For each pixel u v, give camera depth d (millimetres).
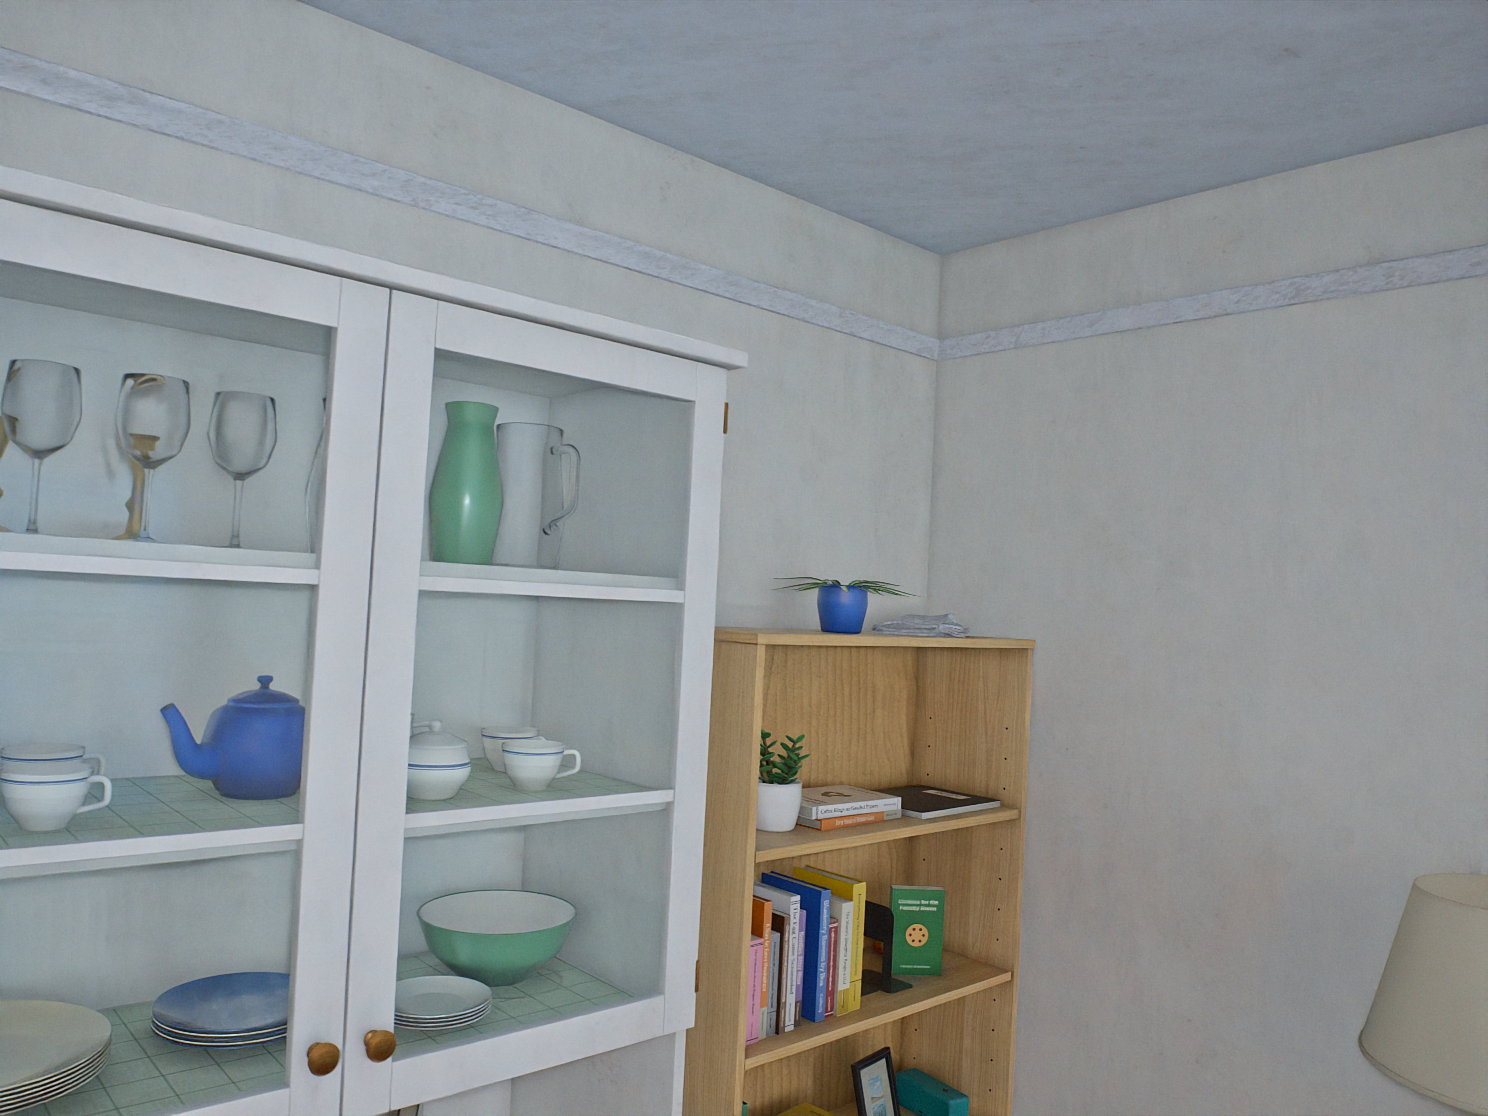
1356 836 1858
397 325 1205
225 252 1082
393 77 1700
